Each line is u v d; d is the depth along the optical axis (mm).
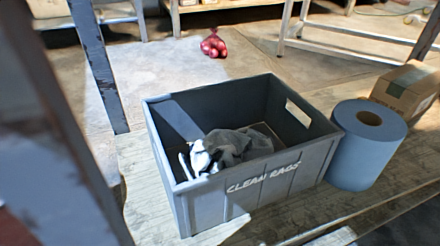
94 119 1243
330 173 682
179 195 464
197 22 2336
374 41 2059
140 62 1711
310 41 2038
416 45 1212
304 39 2068
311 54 1852
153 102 664
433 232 829
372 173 633
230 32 2159
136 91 1439
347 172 644
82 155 180
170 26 2245
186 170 688
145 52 1831
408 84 826
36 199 166
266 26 2286
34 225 180
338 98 1026
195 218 539
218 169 613
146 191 673
